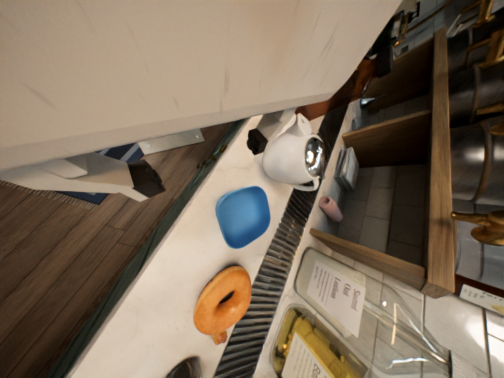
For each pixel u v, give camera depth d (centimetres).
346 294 25.8
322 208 41.5
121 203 75.0
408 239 38.4
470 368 17.3
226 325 18.3
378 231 44.2
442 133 28.5
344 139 52.3
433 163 26.8
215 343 20.3
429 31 78.7
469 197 27.7
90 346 13.7
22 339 57.5
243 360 25.4
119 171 5.7
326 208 40.0
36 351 59.8
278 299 31.4
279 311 31.7
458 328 26.8
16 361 56.8
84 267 67.5
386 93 64.9
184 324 18.4
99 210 69.9
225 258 21.9
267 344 29.5
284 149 17.7
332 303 26.6
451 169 26.9
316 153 16.9
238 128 58.2
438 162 26.4
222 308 19.5
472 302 24.9
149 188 6.5
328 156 45.3
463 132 26.9
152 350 16.2
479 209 32.8
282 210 30.8
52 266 61.5
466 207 34.3
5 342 55.1
